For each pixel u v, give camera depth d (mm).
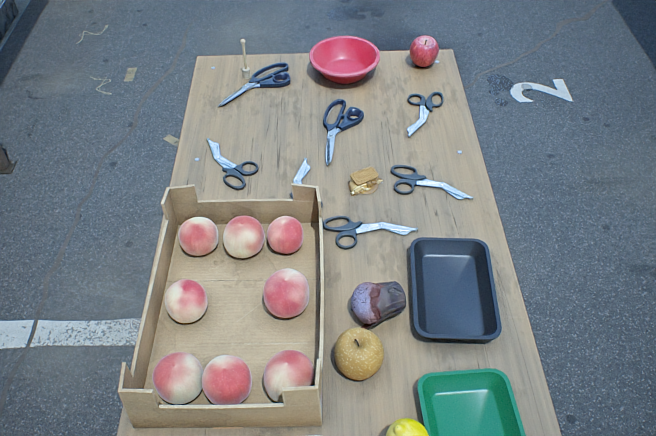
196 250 1235
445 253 1264
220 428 1031
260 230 1237
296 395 956
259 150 1497
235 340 1133
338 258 1269
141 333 1069
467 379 1060
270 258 1259
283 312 1128
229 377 1004
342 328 1157
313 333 1140
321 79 1688
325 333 1150
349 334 1074
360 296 1123
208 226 1239
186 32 3383
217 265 1250
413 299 1162
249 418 1004
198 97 1643
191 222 1239
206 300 1150
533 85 3006
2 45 3324
